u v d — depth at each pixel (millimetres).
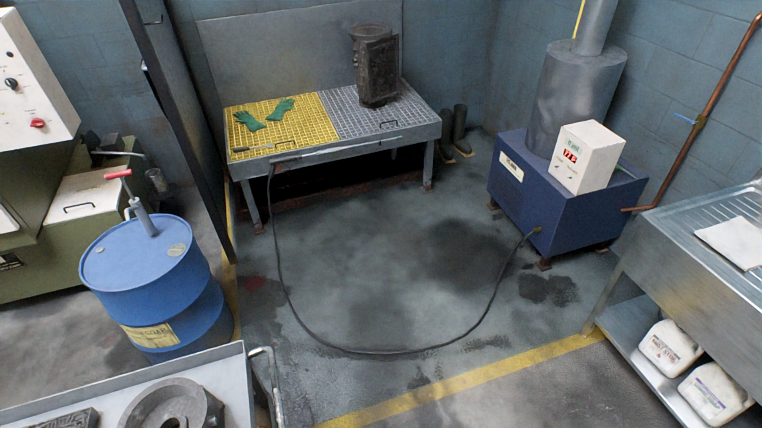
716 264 1434
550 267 2573
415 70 3361
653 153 2216
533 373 2074
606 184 2170
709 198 1687
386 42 2643
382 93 2850
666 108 2084
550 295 2428
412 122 2770
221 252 2791
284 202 3046
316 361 2166
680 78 1979
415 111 2908
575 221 2303
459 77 3536
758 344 1316
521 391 2008
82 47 2540
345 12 2876
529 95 3118
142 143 3034
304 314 2390
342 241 2829
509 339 2222
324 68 3083
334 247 2788
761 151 1723
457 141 3601
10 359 2239
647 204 2329
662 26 2004
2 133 1812
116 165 2568
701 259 1445
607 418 1900
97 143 2672
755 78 1682
